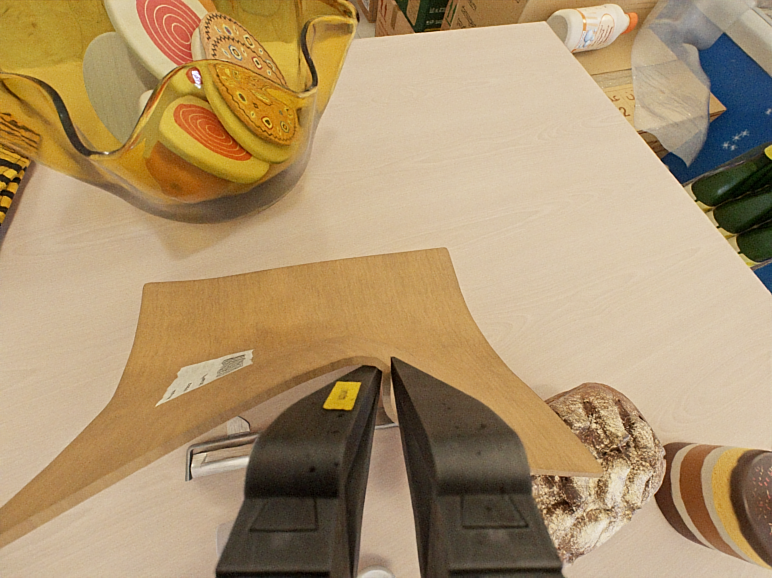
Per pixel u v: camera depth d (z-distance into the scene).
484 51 0.523
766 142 0.763
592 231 0.414
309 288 0.321
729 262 0.432
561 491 0.197
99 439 0.146
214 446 0.261
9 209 0.307
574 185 0.440
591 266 0.392
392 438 0.285
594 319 0.364
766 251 0.610
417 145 0.422
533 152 0.452
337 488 0.063
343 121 0.417
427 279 0.346
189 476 0.246
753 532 0.232
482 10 0.813
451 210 0.390
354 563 0.084
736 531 0.241
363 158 0.399
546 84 0.516
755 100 0.760
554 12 0.738
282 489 0.063
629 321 0.371
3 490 0.231
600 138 0.487
